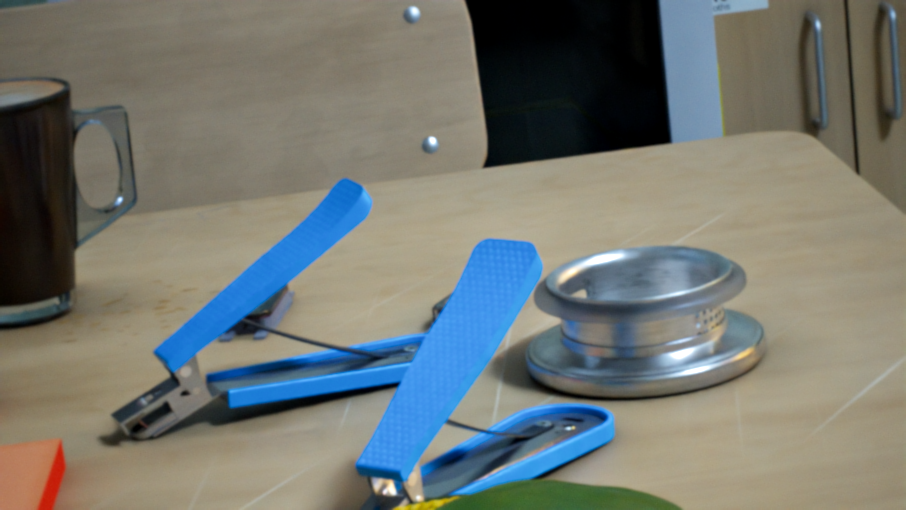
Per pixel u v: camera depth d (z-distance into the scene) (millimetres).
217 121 1612
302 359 1009
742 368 957
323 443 937
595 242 1176
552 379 962
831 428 891
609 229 1197
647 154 1342
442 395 828
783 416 909
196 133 1611
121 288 1192
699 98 1776
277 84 1615
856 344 981
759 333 979
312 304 1127
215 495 895
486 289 861
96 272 1227
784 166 1280
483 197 1289
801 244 1132
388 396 984
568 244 1178
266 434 955
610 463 881
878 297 1039
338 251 1214
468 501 694
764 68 2605
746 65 2602
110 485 919
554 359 970
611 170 1315
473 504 693
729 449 881
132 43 1606
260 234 1265
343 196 984
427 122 1625
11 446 937
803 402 921
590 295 1012
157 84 1608
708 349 958
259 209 1319
